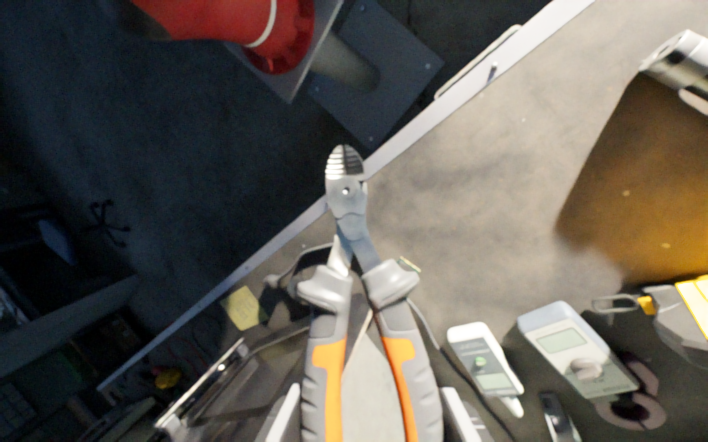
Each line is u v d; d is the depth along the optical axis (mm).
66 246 2150
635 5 214
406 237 373
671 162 237
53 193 2953
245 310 611
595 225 277
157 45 1562
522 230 308
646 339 296
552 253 304
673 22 209
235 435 270
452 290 373
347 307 117
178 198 2021
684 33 195
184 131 1730
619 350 311
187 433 367
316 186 1455
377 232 390
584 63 238
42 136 2573
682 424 312
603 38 227
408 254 382
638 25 217
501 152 289
